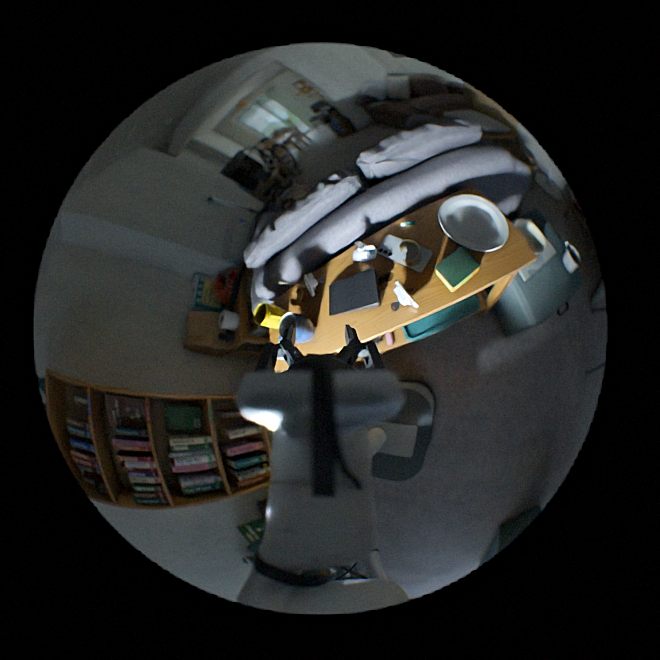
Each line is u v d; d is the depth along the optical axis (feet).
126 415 1.293
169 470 1.692
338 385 0.265
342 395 0.252
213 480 1.846
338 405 0.247
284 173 7.378
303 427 0.290
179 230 2.811
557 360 0.937
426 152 0.906
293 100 5.515
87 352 1.136
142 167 1.561
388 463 1.949
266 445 2.975
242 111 5.482
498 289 1.254
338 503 0.194
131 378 1.944
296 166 7.471
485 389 1.979
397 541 1.706
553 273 0.632
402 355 3.098
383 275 1.403
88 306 1.262
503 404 1.667
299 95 4.969
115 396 1.198
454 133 0.563
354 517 0.173
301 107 6.371
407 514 2.000
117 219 1.350
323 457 0.224
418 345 2.936
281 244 1.957
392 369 3.169
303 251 1.822
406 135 0.817
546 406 0.933
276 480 0.252
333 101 3.366
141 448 1.199
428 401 1.948
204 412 2.525
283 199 3.156
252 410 0.252
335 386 0.263
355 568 1.587
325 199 1.505
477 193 0.834
